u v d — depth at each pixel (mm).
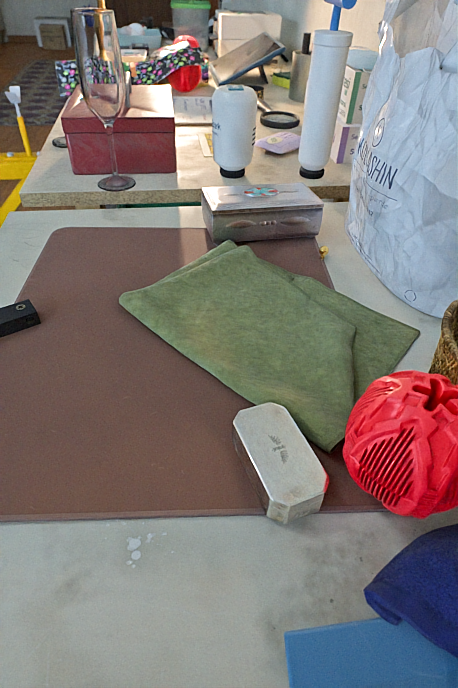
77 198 666
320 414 326
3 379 368
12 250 528
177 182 696
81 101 711
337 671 222
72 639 236
